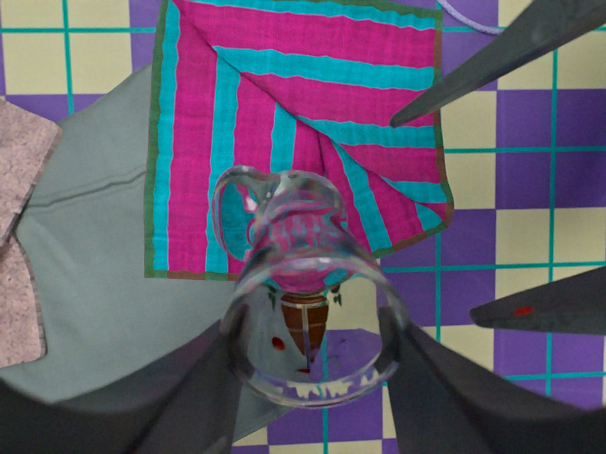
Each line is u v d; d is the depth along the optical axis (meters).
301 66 0.239
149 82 0.241
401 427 0.121
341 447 0.277
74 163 0.233
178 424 0.081
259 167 0.254
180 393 0.081
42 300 0.250
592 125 0.271
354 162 0.255
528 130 0.269
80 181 0.233
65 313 0.248
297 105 0.239
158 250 0.253
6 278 0.245
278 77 0.238
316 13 0.237
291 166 0.254
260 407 0.258
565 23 0.104
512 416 0.060
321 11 0.236
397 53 0.253
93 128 0.235
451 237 0.271
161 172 0.242
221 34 0.237
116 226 0.246
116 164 0.235
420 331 0.116
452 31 0.262
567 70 0.268
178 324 0.259
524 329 0.135
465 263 0.273
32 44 0.250
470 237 0.272
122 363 0.256
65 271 0.248
